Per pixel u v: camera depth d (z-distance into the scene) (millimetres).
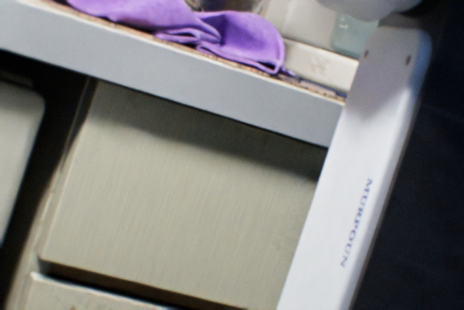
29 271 1013
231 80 999
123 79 969
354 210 758
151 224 1019
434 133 739
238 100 1004
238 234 1047
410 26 779
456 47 736
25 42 937
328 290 759
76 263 1004
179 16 1036
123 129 995
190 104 991
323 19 1452
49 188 1011
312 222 815
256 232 1052
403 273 745
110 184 1000
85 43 953
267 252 1059
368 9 745
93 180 995
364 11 749
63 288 1005
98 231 1005
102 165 995
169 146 1011
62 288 1005
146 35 986
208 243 1039
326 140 1037
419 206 742
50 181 1014
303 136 1030
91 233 1003
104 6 1030
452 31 734
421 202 742
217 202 1035
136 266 1022
